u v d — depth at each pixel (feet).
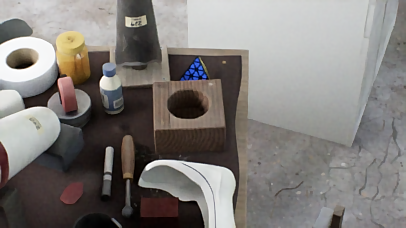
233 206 5.371
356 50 8.580
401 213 8.877
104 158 5.678
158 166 5.410
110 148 5.668
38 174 5.573
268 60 9.152
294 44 8.850
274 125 9.823
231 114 5.983
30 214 5.321
